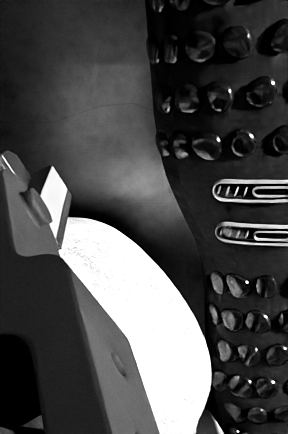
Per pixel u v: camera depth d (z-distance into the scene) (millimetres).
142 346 110
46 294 61
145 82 142
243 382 135
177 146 117
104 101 142
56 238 94
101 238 121
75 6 136
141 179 148
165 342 113
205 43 107
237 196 117
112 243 121
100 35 138
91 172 147
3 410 66
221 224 121
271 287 125
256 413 137
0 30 137
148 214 151
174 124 117
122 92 142
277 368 133
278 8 102
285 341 130
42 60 139
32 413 68
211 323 135
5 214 74
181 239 153
